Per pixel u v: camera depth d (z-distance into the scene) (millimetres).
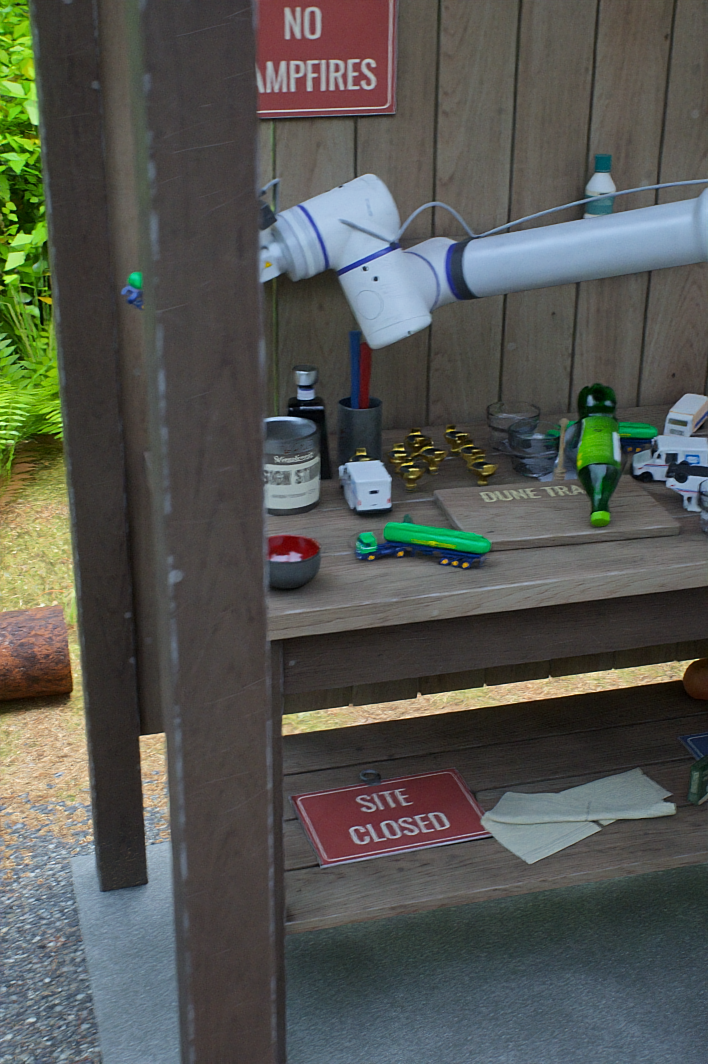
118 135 2284
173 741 1404
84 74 2193
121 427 2426
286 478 2220
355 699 2809
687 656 2981
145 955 2617
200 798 1413
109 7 2209
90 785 2738
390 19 2311
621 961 2612
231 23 1141
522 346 2610
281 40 2279
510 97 2426
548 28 2398
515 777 2584
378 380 2562
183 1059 1608
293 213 2093
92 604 2535
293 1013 2489
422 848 2393
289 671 2041
